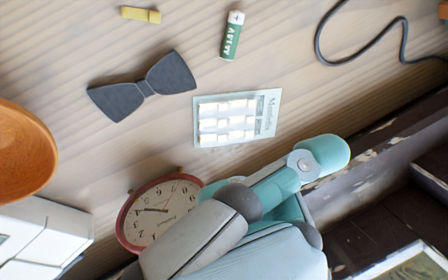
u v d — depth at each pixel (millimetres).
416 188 422
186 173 394
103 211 388
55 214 337
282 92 367
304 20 321
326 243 419
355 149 378
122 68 292
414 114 379
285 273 103
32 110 288
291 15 314
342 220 433
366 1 331
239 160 410
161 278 97
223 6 287
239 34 295
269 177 128
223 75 329
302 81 367
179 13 279
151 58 295
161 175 383
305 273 106
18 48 256
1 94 272
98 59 280
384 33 357
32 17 246
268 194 124
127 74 296
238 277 98
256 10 299
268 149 415
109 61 284
